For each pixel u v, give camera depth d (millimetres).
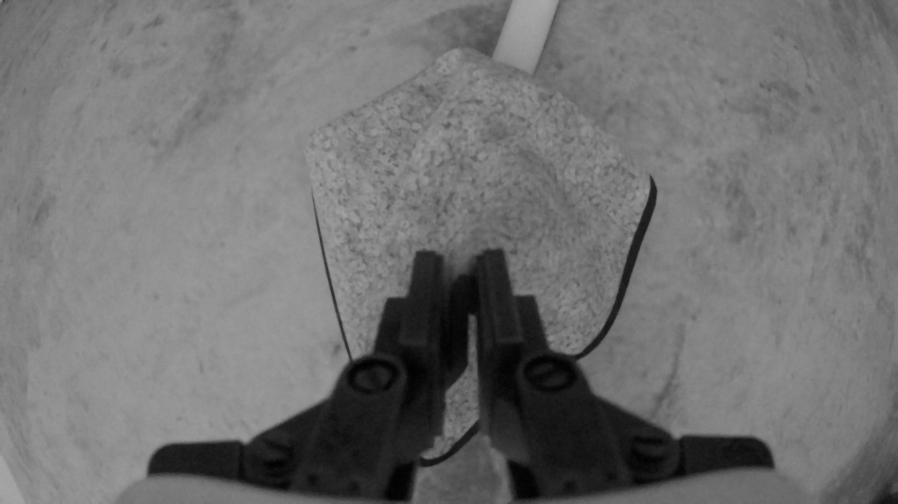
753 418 168
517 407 66
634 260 164
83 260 179
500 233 115
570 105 142
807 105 172
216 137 178
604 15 176
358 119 142
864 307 167
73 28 186
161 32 182
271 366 174
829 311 168
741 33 174
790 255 170
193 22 181
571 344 148
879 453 160
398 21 178
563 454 52
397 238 131
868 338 166
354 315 157
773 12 174
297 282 175
